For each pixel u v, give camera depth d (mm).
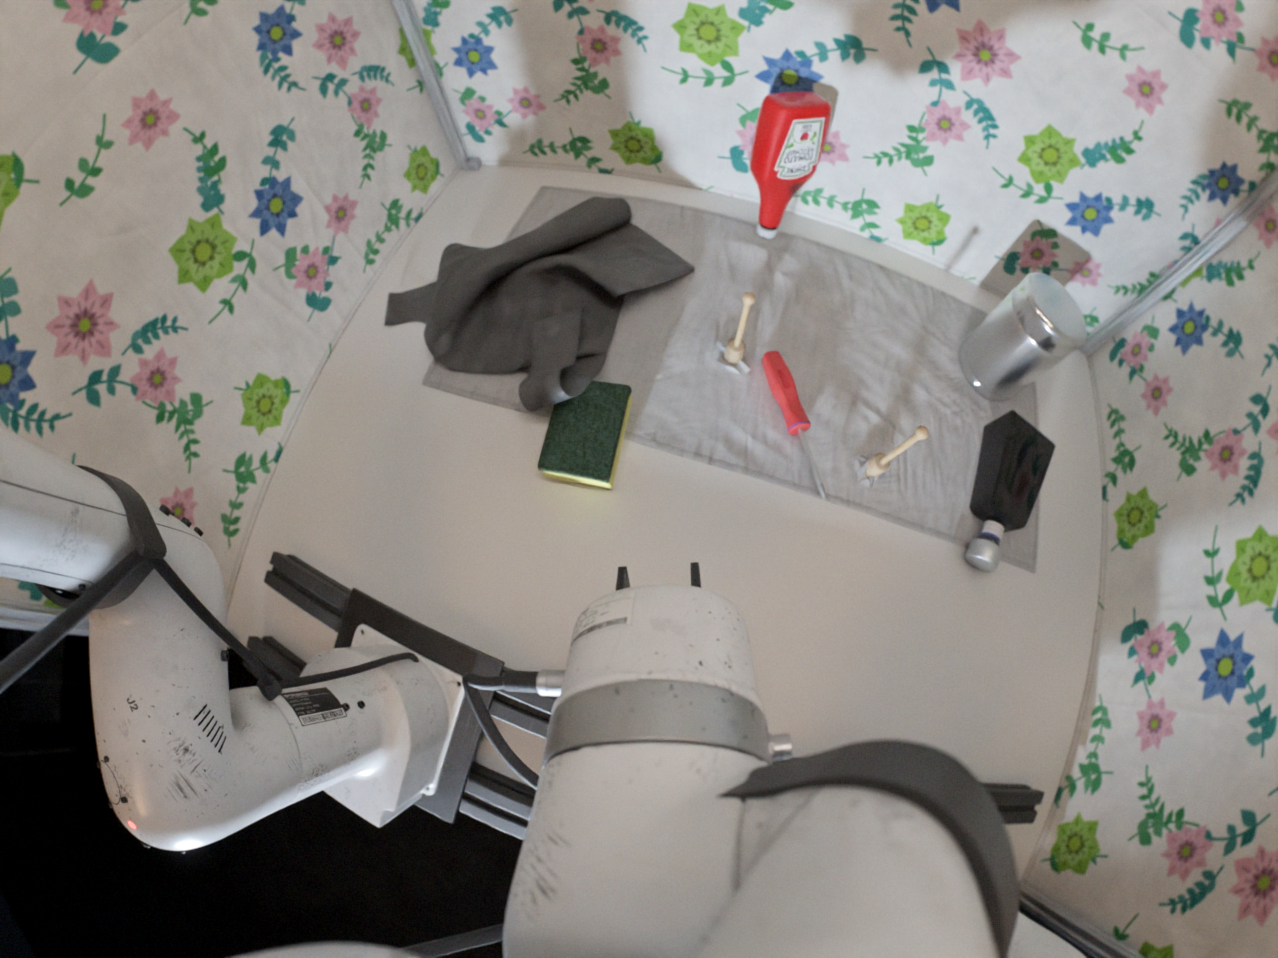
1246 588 148
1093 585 378
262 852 957
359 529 443
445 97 472
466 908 945
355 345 515
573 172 587
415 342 508
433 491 451
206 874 879
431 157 536
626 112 466
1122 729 256
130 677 97
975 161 341
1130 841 167
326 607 386
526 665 399
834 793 63
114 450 237
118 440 240
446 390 484
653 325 494
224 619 159
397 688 284
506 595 418
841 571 410
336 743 214
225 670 151
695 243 529
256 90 232
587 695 124
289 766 168
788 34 301
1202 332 231
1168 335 292
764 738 120
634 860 76
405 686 295
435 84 440
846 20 260
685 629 153
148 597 109
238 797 125
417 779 286
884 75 302
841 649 388
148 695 101
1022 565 395
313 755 190
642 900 66
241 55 190
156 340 257
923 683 371
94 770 957
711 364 477
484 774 354
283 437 474
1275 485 127
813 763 79
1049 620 374
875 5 231
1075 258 366
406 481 456
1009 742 339
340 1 241
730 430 455
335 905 913
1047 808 302
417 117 465
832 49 299
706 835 75
